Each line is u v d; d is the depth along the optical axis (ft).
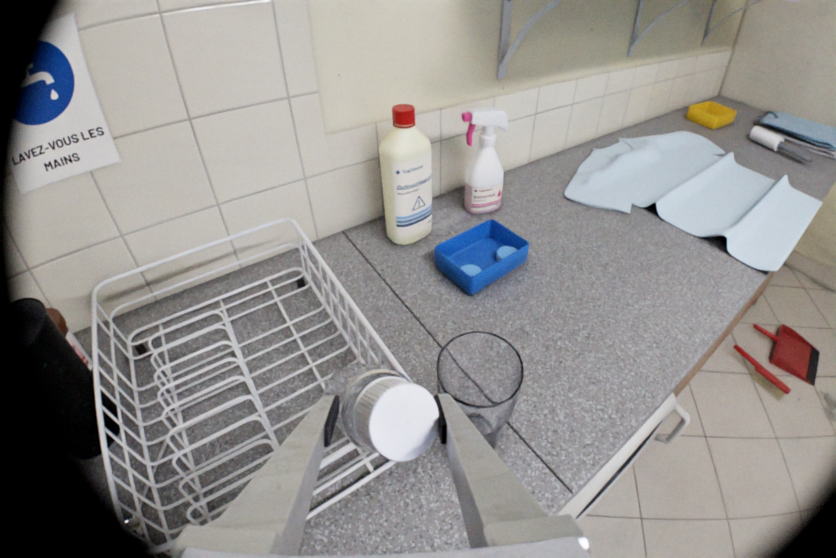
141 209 1.841
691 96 5.194
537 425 1.646
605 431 1.626
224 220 2.150
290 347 1.913
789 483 3.914
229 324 1.919
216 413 1.531
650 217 2.972
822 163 4.003
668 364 1.907
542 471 1.489
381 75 2.354
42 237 1.575
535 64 3.110
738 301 2.269
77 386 1.252
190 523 1.175
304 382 1.762
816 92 4.744
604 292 2.309
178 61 1.658
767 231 2.852
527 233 2.749
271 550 0.243
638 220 2.932
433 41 2.458
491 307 2.183
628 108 4.283
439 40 2.480
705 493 3.931
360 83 2.296
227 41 1.748
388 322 2.070
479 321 2.099
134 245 1.892
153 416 1.553
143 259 1.952
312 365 1.754
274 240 2.408
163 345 1.782
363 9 2.096
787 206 3.168
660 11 3.835
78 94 1.447
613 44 3.610
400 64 2.396
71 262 1.714
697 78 5.057
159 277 2.051
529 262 2.501
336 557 0.216
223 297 2.056
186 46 1.650
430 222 2.651
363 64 2.251
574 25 3.168
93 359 1.307
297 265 2.395
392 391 0.524
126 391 1.630
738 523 3.627
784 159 4.007
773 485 3.924
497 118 2.581
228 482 1.378
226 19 1.700
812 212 3.102
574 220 2.900
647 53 4.046
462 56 2.648
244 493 0.318
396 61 2.370
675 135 4.058
